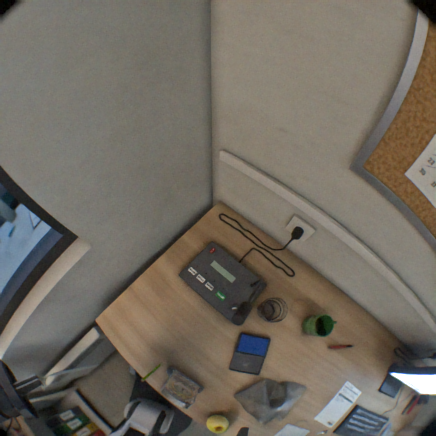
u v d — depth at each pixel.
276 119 0.348
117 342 0.493
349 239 0.396
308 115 0.287
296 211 0.512
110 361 0.960
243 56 0.269
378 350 0.416
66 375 0.487
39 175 0.206
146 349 0.491
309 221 0.497
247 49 0.250
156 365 0.463
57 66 0.119
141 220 0.530
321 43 0.156
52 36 0.072
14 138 0.131
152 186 0.479
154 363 0.466
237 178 0.609
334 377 0.400
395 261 0.314
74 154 0.246
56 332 0.422
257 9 0.157
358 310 0.531
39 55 0.080
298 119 0.310
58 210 0.277
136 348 0.489
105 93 0.219
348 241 0.402
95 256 0.443
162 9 0.148
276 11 0.145
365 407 0.266
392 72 0.105
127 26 0.144
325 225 0.436
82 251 0.405
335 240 0.461
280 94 0.294
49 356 0.421
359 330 0.486
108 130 0.275
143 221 0.541
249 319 0.553
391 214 0.270
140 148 0.366
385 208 0.276
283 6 0.128
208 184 0.731
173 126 0.397
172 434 0.568
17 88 0.088
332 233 0.454
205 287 0.566
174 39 0.221
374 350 0.421
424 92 0.076
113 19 0.117
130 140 0.330
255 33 0.208
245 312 0.280
